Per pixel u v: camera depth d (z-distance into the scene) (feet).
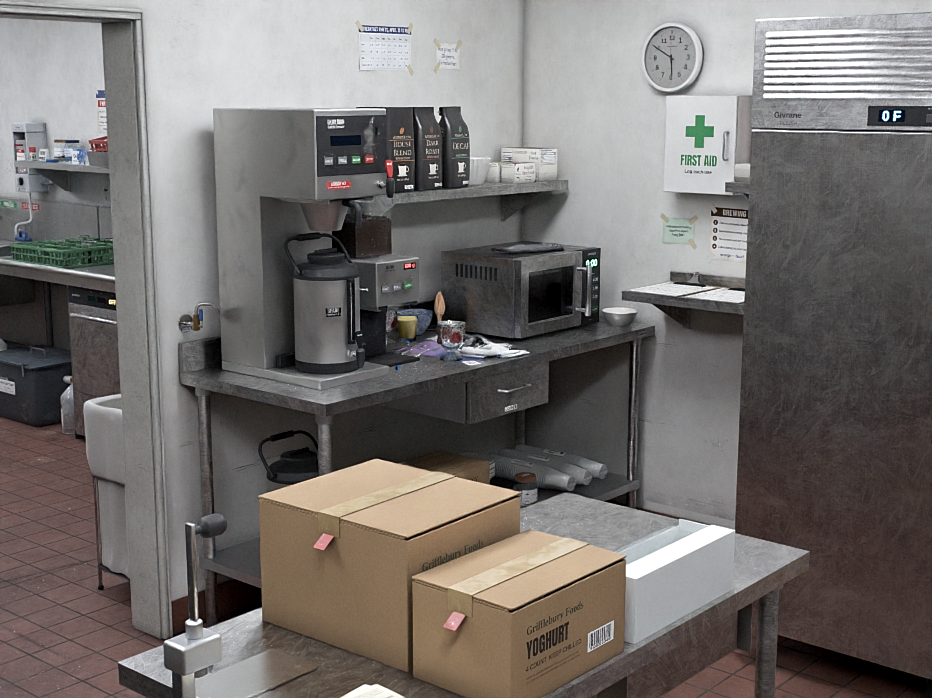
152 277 13.771
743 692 13.249
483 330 16.321
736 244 16.330
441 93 16.877
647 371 17.475
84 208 25.320
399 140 15.258
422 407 15.014
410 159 15.397
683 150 16.171
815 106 12.450
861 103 12.154
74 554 17.193
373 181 13.579
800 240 12.749
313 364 13.665
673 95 16.607
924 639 12.524
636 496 17.892
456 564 6.867
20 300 25.870
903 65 11.834
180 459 14.418
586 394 18.193
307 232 14.119
